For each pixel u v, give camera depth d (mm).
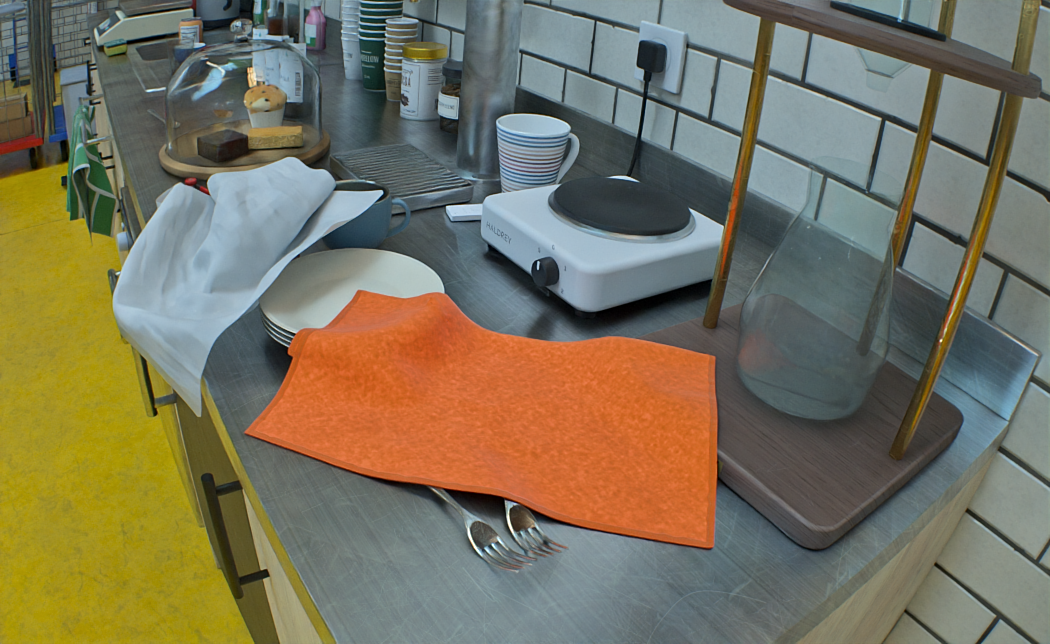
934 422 573
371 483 503
